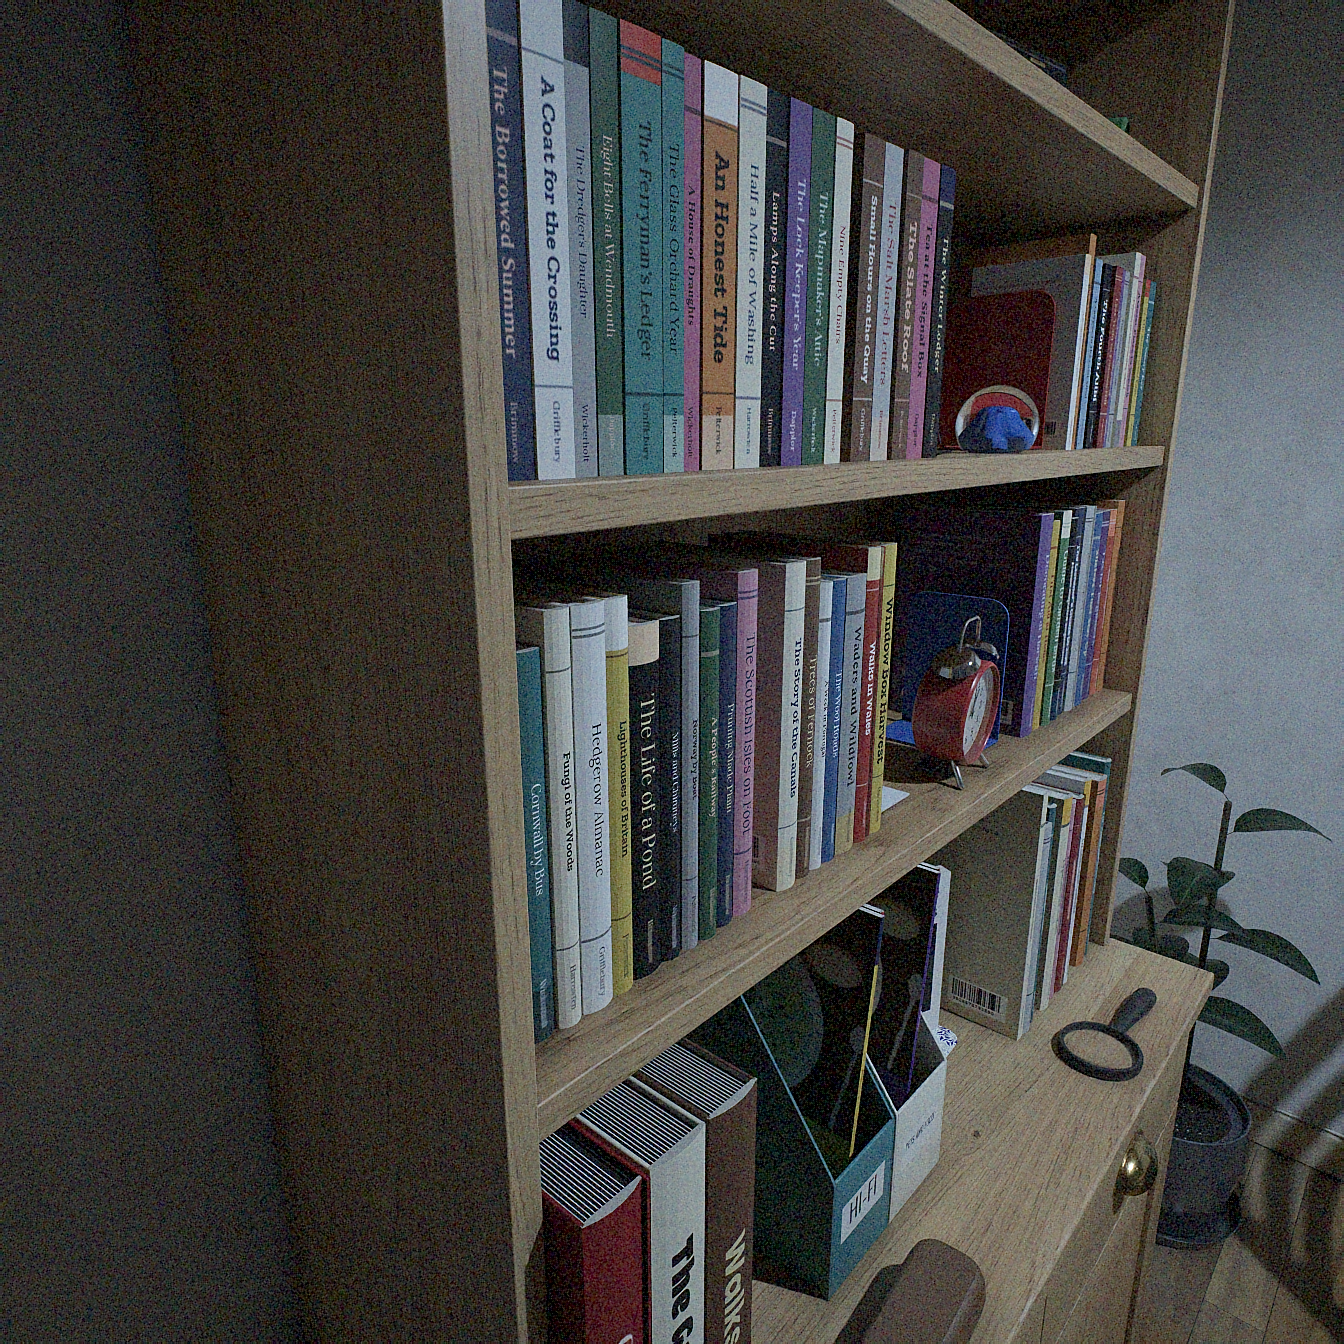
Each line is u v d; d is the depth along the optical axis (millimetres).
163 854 565
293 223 393
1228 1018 1621
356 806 459
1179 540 1815
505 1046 411
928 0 533
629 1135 499
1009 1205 810
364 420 385
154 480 526
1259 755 1793
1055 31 1045
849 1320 706
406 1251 523
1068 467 831
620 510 416
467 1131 445
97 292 490
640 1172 469
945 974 1074
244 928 613
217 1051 613
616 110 411
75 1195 560
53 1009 533
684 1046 571
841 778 687
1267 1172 1850
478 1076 427
